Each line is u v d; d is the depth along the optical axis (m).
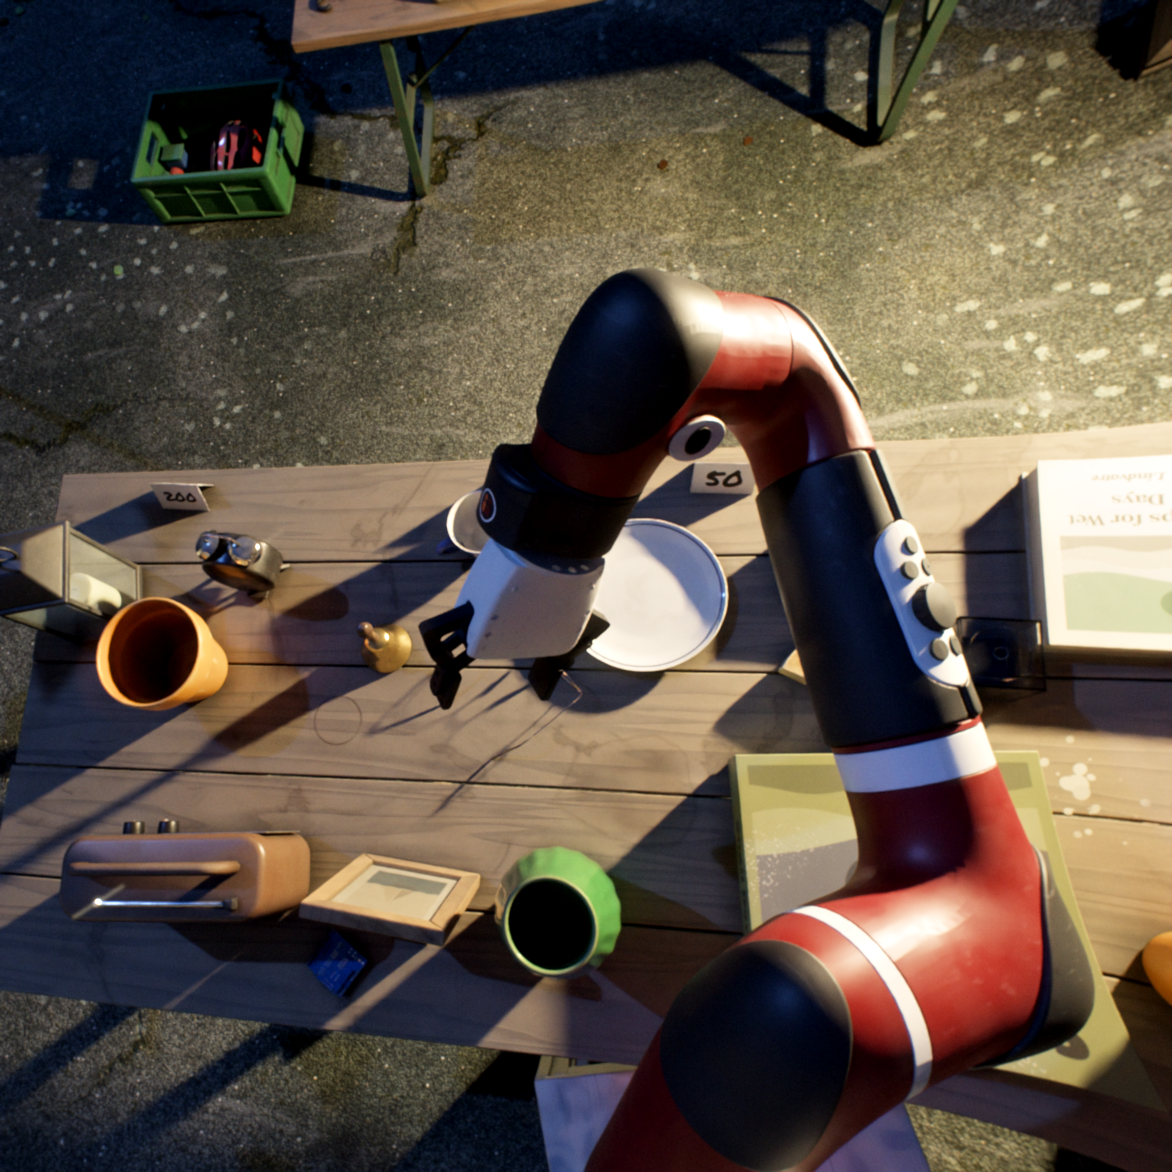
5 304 2.355
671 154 2.014
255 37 2.410
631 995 0.900
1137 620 0.860
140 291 2.260
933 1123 1.424
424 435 1.963
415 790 1.007
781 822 0.855
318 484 1.144
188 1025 1.727
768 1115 0.416
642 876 0.928
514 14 1.648
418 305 2.058
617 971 0.909
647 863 0.930
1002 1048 0.441
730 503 1.014
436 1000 0.941
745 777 0.874
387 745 1.028
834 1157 0.923
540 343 1.959
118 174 2.390
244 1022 1.705
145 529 1.185
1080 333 1.703
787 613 0.547
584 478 0.505
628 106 2.076
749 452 0.569
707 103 2.029
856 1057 0.401
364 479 1.131
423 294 2.063
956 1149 1.413
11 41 2.606
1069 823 0.856
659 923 0.912
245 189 2.128
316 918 0.798
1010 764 0.825
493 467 0.526
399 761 1.020
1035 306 1.735
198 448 2.090
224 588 1.134
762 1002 0.417
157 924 1.033
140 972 1.022
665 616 0.990
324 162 2.238
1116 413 1.650
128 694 1.012
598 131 2.076
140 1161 1.678
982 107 1.871
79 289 2.309
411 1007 0.945
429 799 1.000
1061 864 0.796
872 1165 0.916
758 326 0.492
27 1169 1.723
